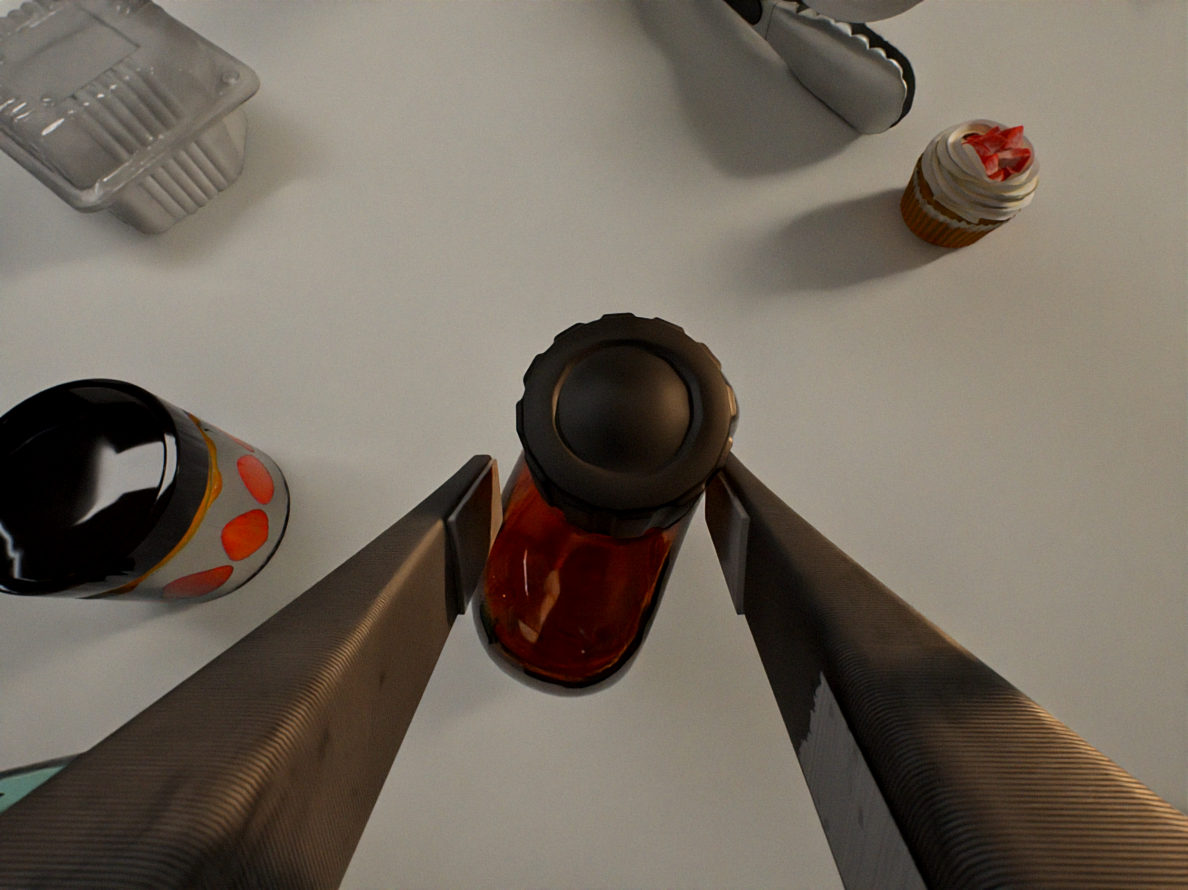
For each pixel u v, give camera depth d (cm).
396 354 31.7
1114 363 31.1
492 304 32.8
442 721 25.4
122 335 32.3
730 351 31.6
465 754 24.9
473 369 31.3
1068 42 39.6
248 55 39.9
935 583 27.2
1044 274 33.1
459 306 32.7
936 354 31.4
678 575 27.5
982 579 27.3
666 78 38.8
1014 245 33.9
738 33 40.2
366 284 33.3
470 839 23.8
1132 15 40.5
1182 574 27.3
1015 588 27.1
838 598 5.2
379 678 5.3
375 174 36.1
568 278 33.3
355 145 37.0
